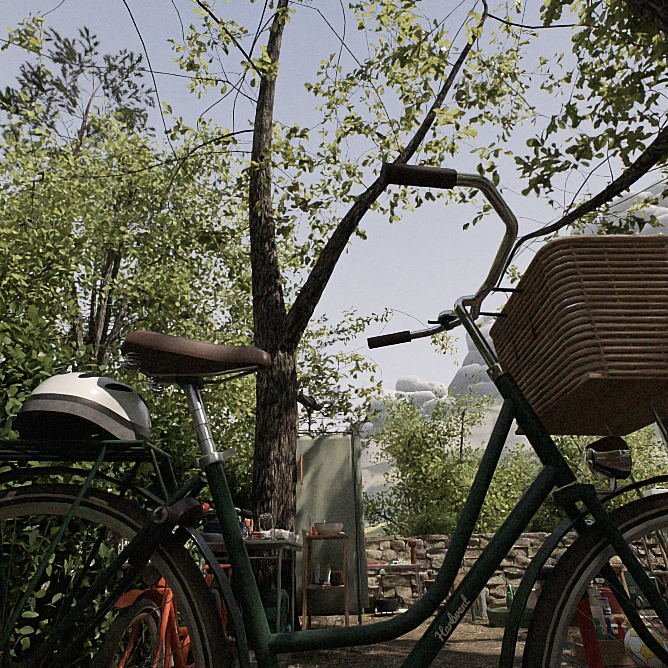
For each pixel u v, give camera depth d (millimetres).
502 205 763
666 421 3806
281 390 4497
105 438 939
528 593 692
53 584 2008
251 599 708
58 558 2108
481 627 4505
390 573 6406
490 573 715
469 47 5572
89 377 829
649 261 751
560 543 6493
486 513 9351
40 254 4973
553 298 774
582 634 1121
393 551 6521
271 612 2874
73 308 5834
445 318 1164
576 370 719
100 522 771
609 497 751
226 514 763
